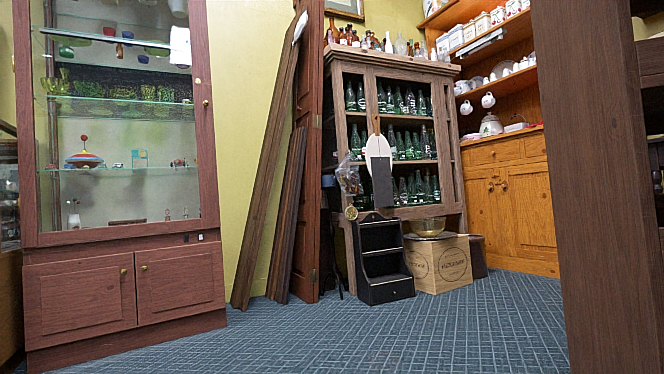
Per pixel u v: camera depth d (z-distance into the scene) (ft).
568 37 2.047
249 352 3.920
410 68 6.803
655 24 5.692
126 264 4.241
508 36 7.421
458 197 7.301
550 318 4.197
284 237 6.016
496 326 4.089
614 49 1.611
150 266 4.354
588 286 2.085
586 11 1.823
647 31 5.790
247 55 6.598
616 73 1.613
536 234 6.174
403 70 6.772
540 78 2.532
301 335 4.293
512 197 6.581
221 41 6.374
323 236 6.308
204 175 4.771
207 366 3.657
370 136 6.177
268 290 6.098
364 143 7.676
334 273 5.874
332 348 3.850
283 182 6.510
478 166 7.235
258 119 6.601
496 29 7.041
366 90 6.303
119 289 4.174
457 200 7.363
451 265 5.732
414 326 4.290
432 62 6.983
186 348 4.178
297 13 6.757
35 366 3.801
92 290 4.043
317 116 5.864
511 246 6.631
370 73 6.355
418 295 5.554
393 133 8.113
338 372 3.310
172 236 4.574
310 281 5.566
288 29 6.761
